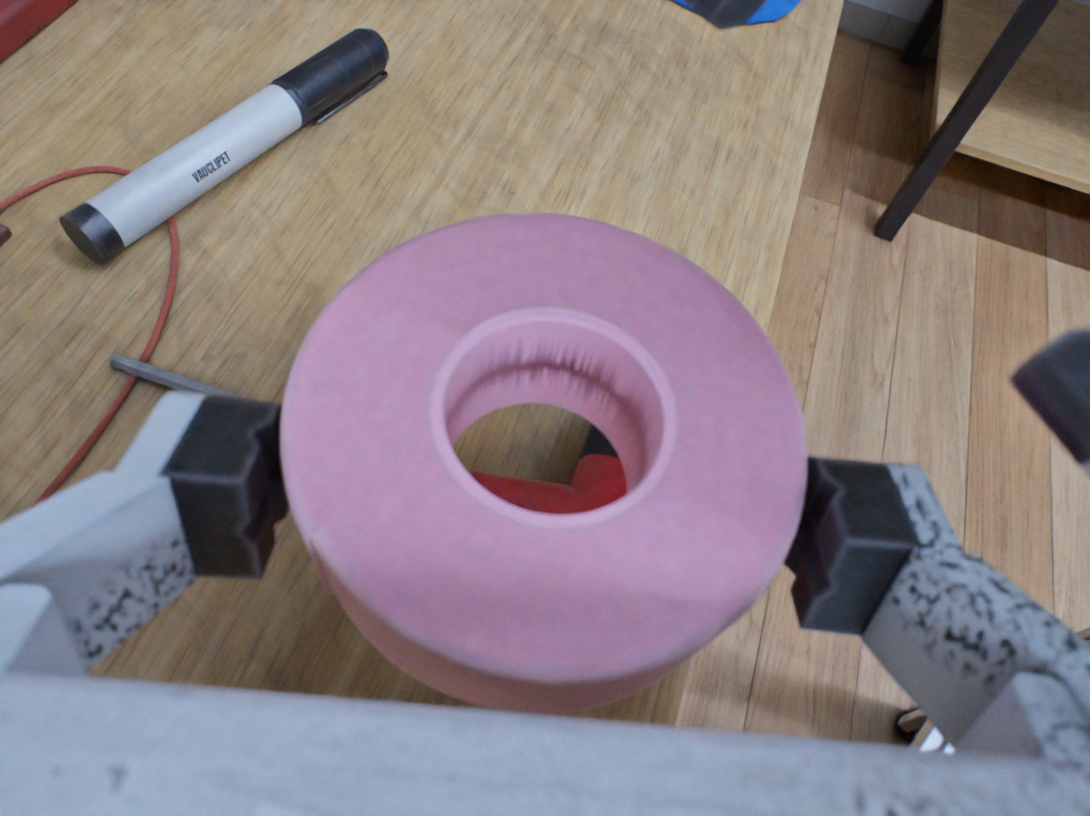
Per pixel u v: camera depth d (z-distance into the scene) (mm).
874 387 1380
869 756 64
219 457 94
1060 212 1693
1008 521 1273
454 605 91
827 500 103
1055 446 1364
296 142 293
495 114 315
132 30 313
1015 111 1480
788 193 314
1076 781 64
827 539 99
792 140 331
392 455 99
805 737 1056
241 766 57
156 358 238
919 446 1327
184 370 237
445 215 284
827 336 1426
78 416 225
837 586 99
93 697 61
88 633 90
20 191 261
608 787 59
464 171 296
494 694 99
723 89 343
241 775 57
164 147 283
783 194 313
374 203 282
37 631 74
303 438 99
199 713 61
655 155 315
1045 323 1515
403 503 96
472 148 303
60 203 264
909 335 1454
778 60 359
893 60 1909
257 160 286
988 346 1465
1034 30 1198
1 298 242
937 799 61
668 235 293
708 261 289
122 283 251
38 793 55
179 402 100
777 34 370
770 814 59
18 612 74
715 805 59
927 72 1901
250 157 277
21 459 217
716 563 97
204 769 57
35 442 220
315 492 95
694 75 345
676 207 301
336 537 93
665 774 61
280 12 331
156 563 94
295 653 200
